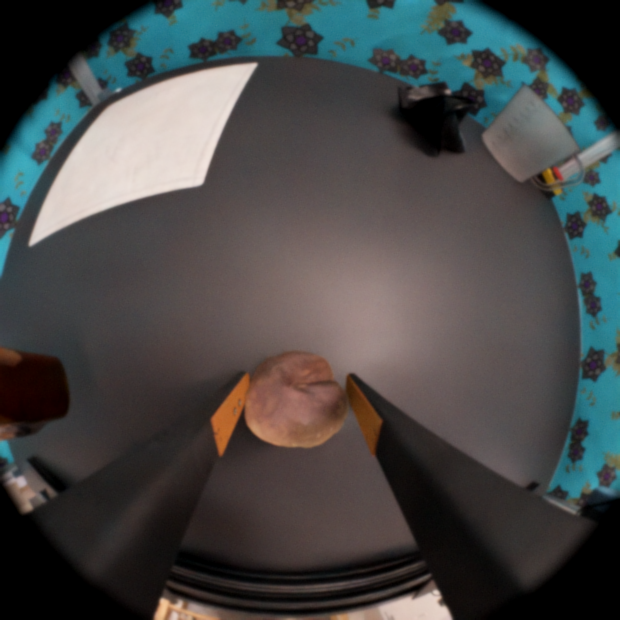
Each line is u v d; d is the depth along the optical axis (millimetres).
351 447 124
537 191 235
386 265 141
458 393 140
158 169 124
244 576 82
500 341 153
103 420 96
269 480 113
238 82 150
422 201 155
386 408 66
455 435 136
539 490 157
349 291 135
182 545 87
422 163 164
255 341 123
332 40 141
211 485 106
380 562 108
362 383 92
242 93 148
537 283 179
